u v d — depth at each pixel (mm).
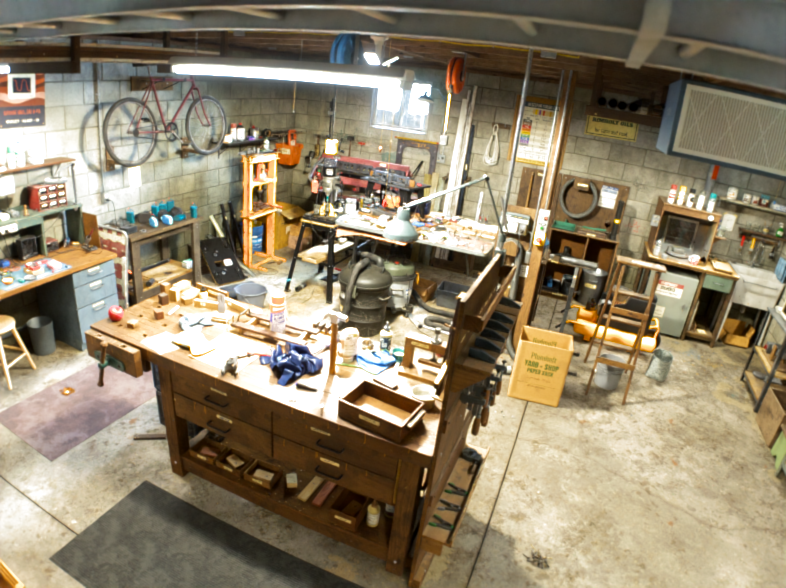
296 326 2786
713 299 5607
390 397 2260
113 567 2196
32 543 2209
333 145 2653
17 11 1009
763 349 4379
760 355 4257
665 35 575
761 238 5269
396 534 2301
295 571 2358
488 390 1998
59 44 2255
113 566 2200
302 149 7193
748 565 2509
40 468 2691
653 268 3835
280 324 2705
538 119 5843
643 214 5732
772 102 1627
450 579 2408
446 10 669
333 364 2447
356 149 6881
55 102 3716
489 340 1938
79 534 2328
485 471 3192
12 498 2439
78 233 4085
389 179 5008
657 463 3371
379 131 6665
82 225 4037
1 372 3478
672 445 3576
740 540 2694
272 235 6295
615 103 3182
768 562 2522
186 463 2799
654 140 5422
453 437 2289
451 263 6616
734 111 1694
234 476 2699
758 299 5040
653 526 2810
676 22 572
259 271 5958
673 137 1814
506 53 3262
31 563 2103
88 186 4262
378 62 2979
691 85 1727
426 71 6167
